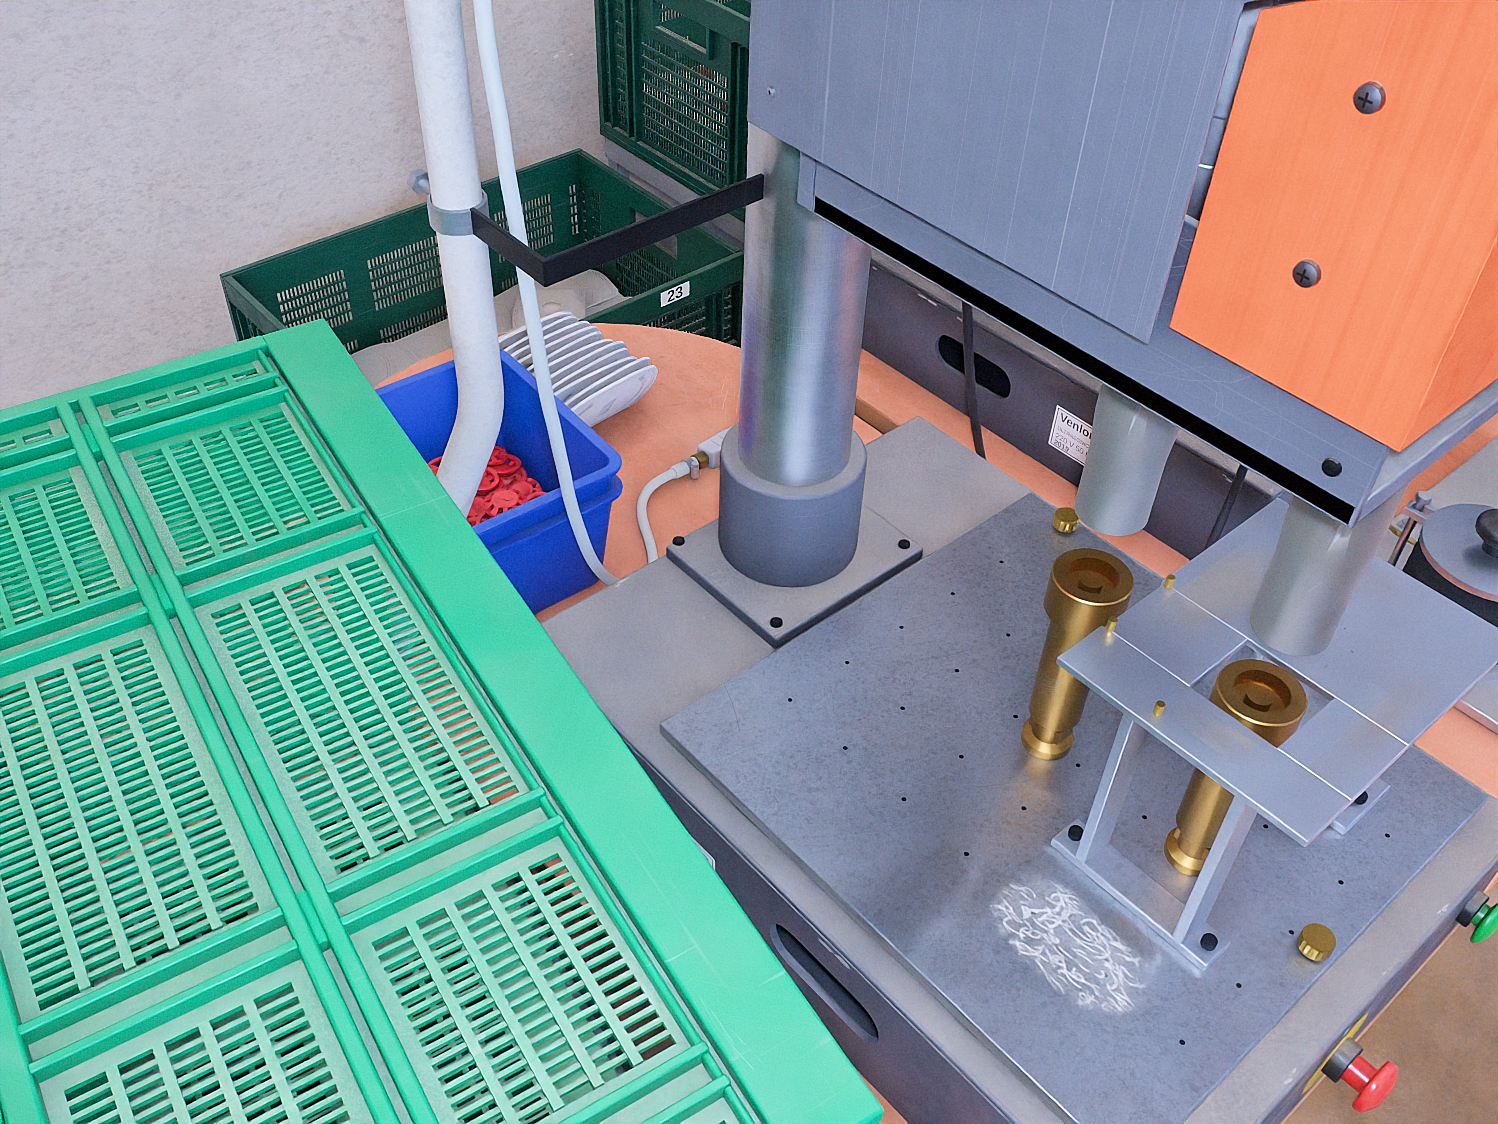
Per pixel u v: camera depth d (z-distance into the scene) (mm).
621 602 1134
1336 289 560
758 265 958
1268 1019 865
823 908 931
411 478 768
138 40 1763
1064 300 684
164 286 1970
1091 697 1054
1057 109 611
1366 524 709
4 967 554
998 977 880
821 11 696
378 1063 537
